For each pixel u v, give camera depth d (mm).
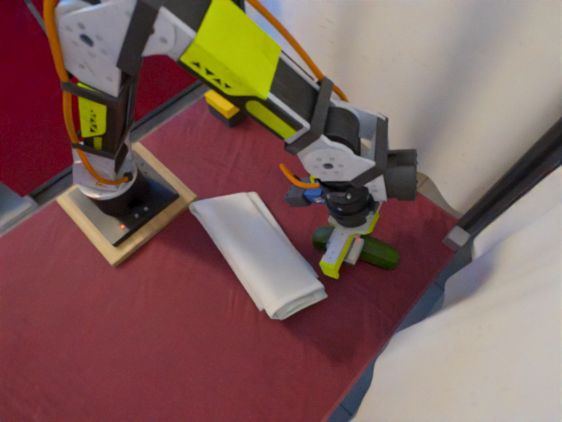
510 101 459
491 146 515
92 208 622
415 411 288
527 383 164
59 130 1443
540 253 326
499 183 488
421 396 288
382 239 625
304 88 355
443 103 537
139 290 584
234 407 504
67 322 560
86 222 626
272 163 702
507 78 452
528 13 394
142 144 725
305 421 496
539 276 233
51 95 1332
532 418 151
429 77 506
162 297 578
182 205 641
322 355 536
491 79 472
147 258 610
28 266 604
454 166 606
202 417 499
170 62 1639
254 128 744
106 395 512
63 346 544
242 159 706
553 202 421
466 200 617
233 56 297
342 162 368
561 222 326
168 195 634
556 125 386
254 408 504
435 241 622
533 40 404
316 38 623
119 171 571
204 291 582
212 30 288
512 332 202
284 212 650
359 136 426
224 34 296
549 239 333
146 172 656
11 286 588
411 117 578
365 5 521
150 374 525
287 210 652
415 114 570
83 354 538
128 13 264
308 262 605
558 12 370
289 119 330
